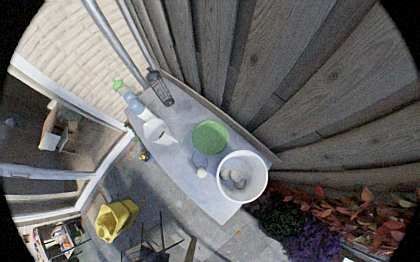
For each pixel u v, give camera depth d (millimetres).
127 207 836
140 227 917
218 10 141
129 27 369
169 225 963
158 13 218
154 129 513
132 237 844
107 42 349
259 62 203
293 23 88
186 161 463
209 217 1019
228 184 425
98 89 516
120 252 710
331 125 180
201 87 571
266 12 99
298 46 114
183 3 153
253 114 385
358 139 111
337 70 88
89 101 498
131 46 507
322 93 140
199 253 842
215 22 174
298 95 191
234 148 486
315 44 100
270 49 158
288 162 426
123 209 780
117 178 1114
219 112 481
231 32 179
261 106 319
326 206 229
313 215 414
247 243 889
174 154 472
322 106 157
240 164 454
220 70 320
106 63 447
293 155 362
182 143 490
